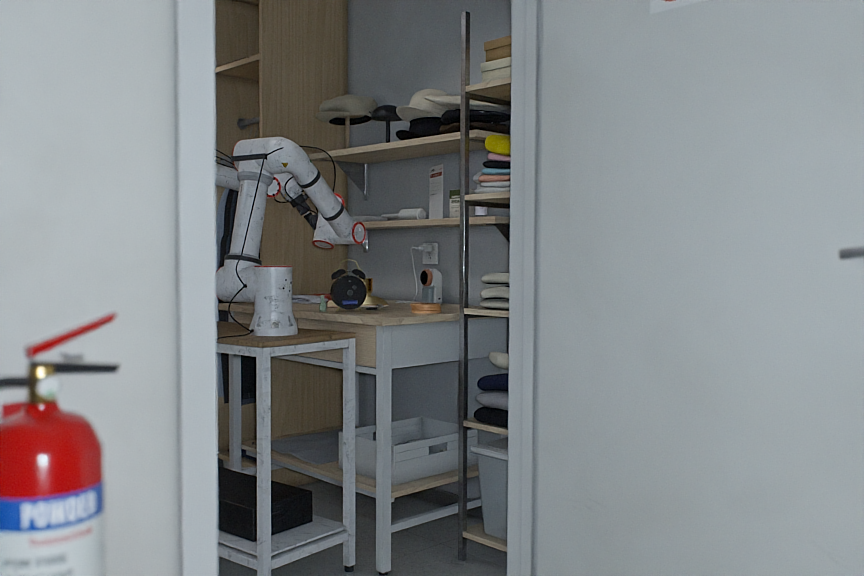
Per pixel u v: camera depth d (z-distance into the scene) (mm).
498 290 2561
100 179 1182
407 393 3458
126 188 1209
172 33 1251
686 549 1613
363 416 3677
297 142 3521
